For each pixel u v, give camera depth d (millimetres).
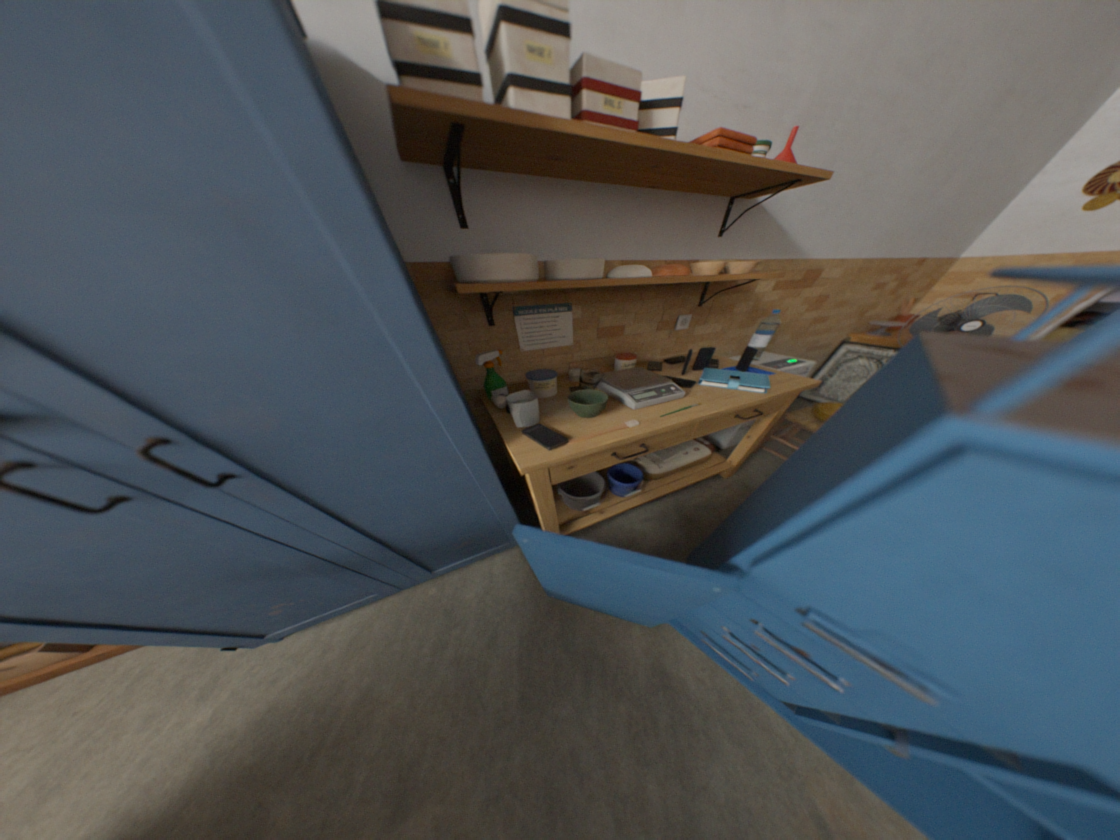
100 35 186
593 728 697
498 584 1032
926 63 878
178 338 302
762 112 780
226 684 794
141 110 209
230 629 711
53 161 209
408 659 835
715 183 769
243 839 571
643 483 1326
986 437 156
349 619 939
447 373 458
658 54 612
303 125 239
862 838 552
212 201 250
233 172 244
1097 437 133
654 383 869
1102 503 129
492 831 571
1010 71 1032
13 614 443
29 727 727
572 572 526
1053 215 1618
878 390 334
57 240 232
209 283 284
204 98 216
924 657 245
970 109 1078
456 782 628
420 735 694
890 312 2088
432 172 594
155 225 247
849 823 568
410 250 669
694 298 1154
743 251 1100
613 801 599
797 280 1354
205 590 580
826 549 249
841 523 224
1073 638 166
